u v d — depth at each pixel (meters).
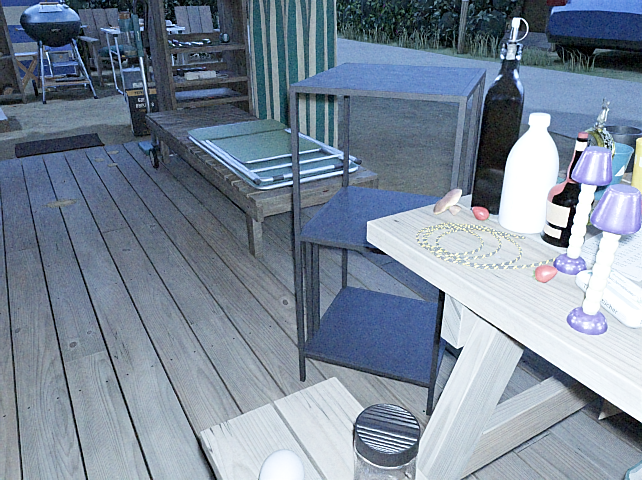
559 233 0.752
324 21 2.582
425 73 1.342
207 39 3.723
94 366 1.673
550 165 0.754
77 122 4.696
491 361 0.733
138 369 1.658
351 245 1.326
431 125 4.455
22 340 1.799
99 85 6.416
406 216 0.869
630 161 0.992
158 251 2.392
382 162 3.550
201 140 2.659
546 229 0.770
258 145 2.578
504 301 0.635
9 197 3.025
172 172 3.399
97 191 3.098
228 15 3.815
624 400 0.515
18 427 1.472
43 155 3.772
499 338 0.721
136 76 5.781
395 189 3.085
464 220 0.852
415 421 0.681
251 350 1.763
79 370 1.656
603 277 0.552
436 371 1.407
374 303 1.777
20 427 1.444
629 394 0.508
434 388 1.432
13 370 1.676
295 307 1.966
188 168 3.469
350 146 3.908
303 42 2.844
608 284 0.626
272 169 2.280
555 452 1.349
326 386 0.934
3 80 5.571
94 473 1.305
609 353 0.544
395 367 1.480
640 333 0.575
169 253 2.373
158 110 4.211
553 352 0.578
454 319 0.731
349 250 2.380
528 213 0.785
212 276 2.181
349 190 1.669
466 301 0.685
